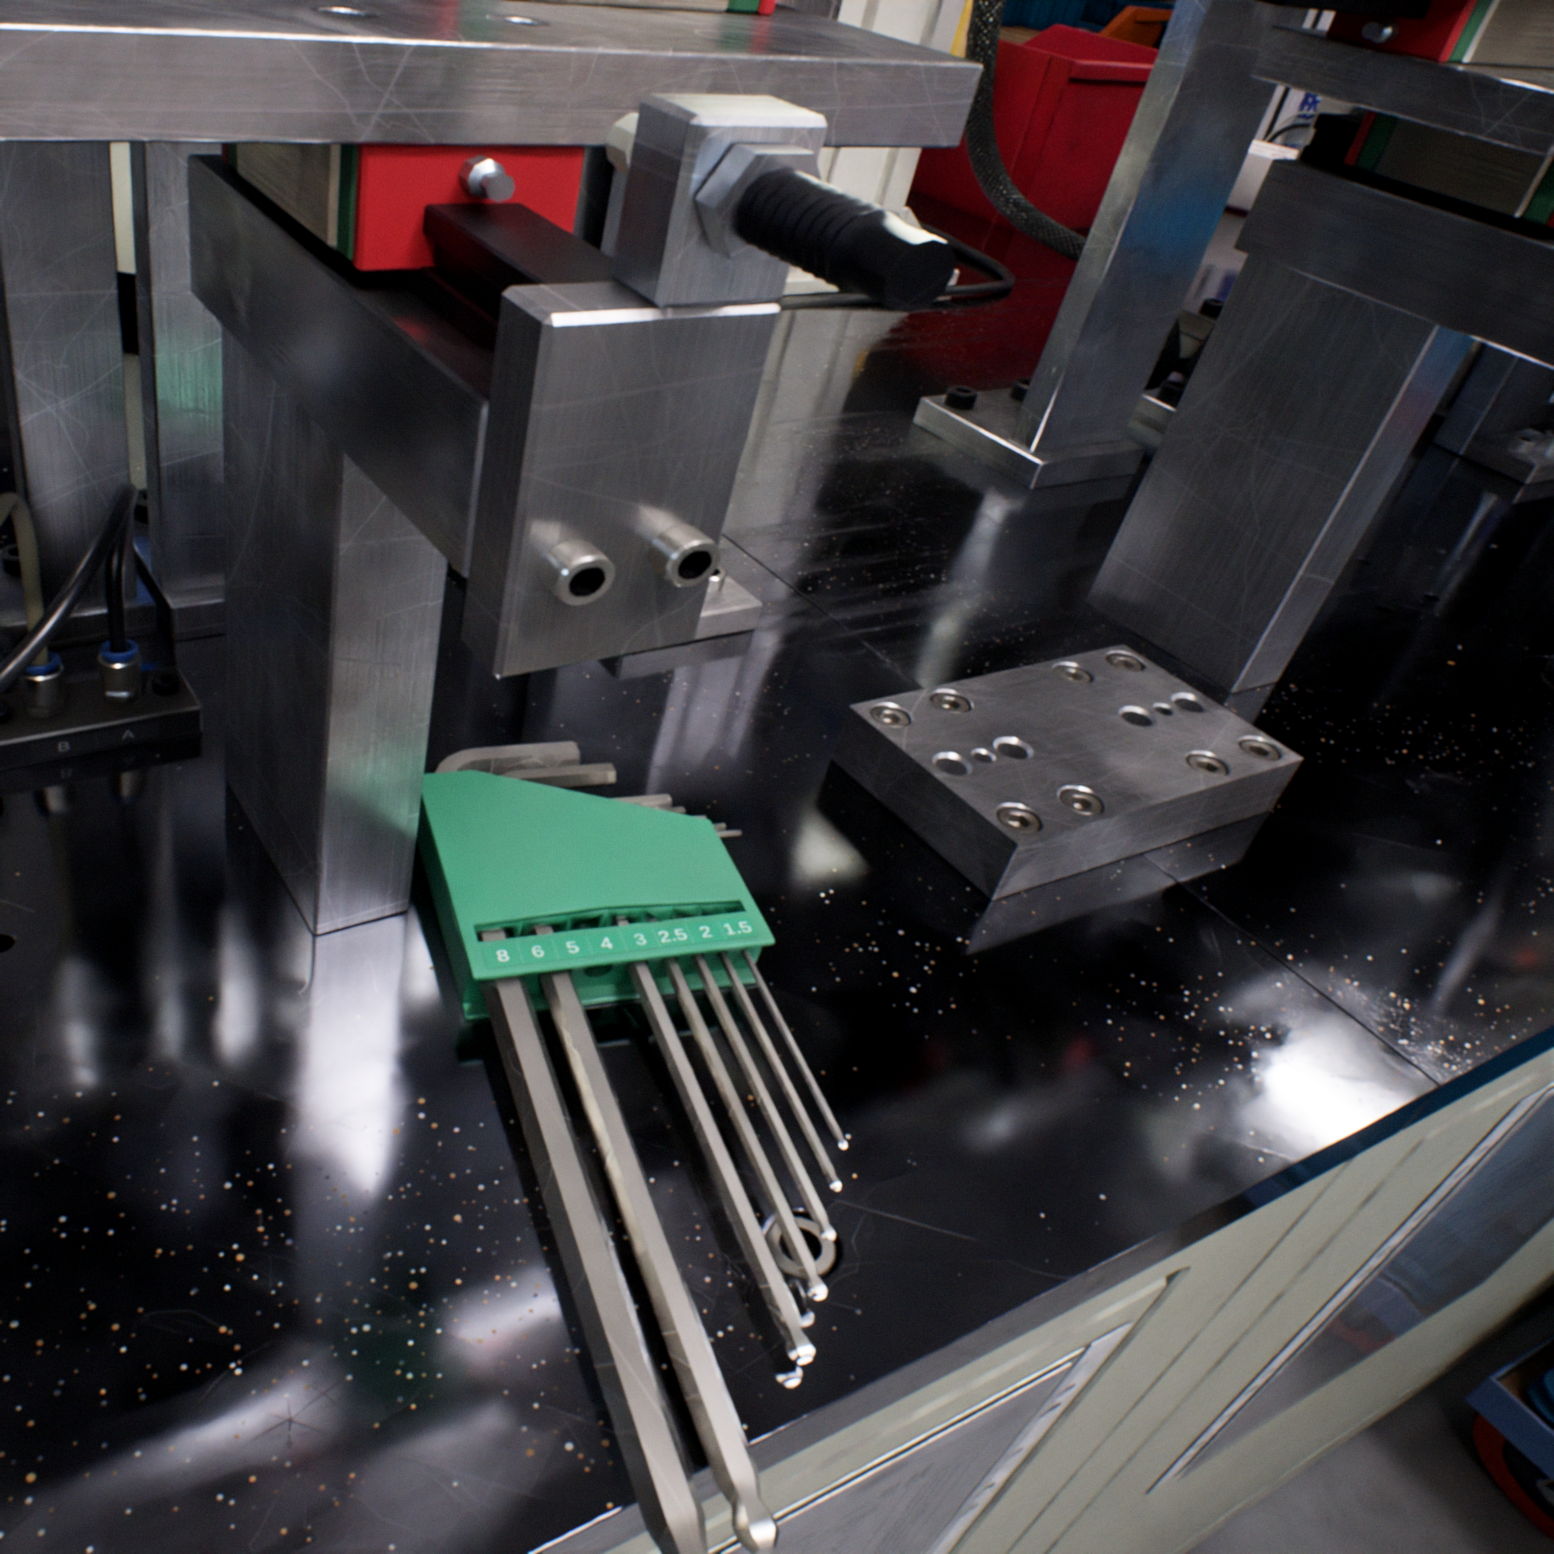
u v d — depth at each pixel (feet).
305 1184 0.834
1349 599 1.709
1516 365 2.122
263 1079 0.896
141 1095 0.874
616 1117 0.868
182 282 1.133
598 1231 0.798
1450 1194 1.460
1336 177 1.255
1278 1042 1.036
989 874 1.130
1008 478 1.911
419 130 0.608
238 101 0.565
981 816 1.124
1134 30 22.752
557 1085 0.889
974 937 1.095
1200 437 1.445
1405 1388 2.933
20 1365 0.718
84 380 1.151
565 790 1.099
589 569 0.580
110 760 1.153
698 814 1.184
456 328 0.632
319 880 0.974
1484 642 1.653
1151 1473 1.766
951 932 1.096
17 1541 0.650
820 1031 0.990
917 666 1.444
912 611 1.547
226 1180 0.830
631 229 0.528
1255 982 1.090
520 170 0.648
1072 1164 0.916
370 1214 0.822
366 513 0.797
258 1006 0.947
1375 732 1.442
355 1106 0.886
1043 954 1.088
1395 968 1.124
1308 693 1.495
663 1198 0.856
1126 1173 0.915
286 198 0.697
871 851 1.171
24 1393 0.706
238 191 0.778
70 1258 0.774
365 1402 0.725
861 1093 0.946
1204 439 1.441
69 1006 0.928
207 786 1.138
